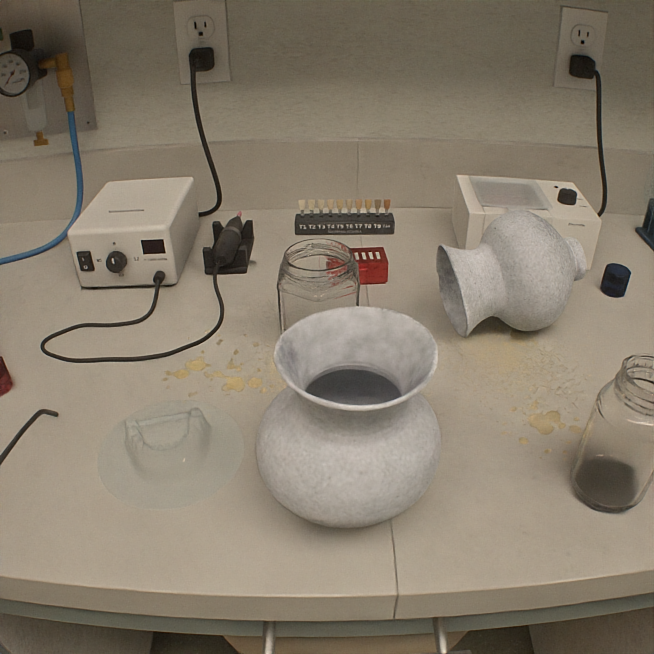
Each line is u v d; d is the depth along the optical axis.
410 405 0.350
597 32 0.672
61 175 0.777
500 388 0.510
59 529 0.387
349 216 0.749
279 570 0.367
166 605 0.363
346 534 0.391
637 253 0.719
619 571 0.354
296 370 0.347
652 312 0.606
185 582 0.358
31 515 0.396
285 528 0.395
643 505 0.397
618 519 0.389
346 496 0.325
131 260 0.625
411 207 0.819
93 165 0.771
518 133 0.768
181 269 0.662
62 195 0.796
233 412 0.490
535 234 0.505
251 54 0.705
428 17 0.676
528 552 0.373
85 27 0.670
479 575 0.360
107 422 0.478
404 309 0.612
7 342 0.572
